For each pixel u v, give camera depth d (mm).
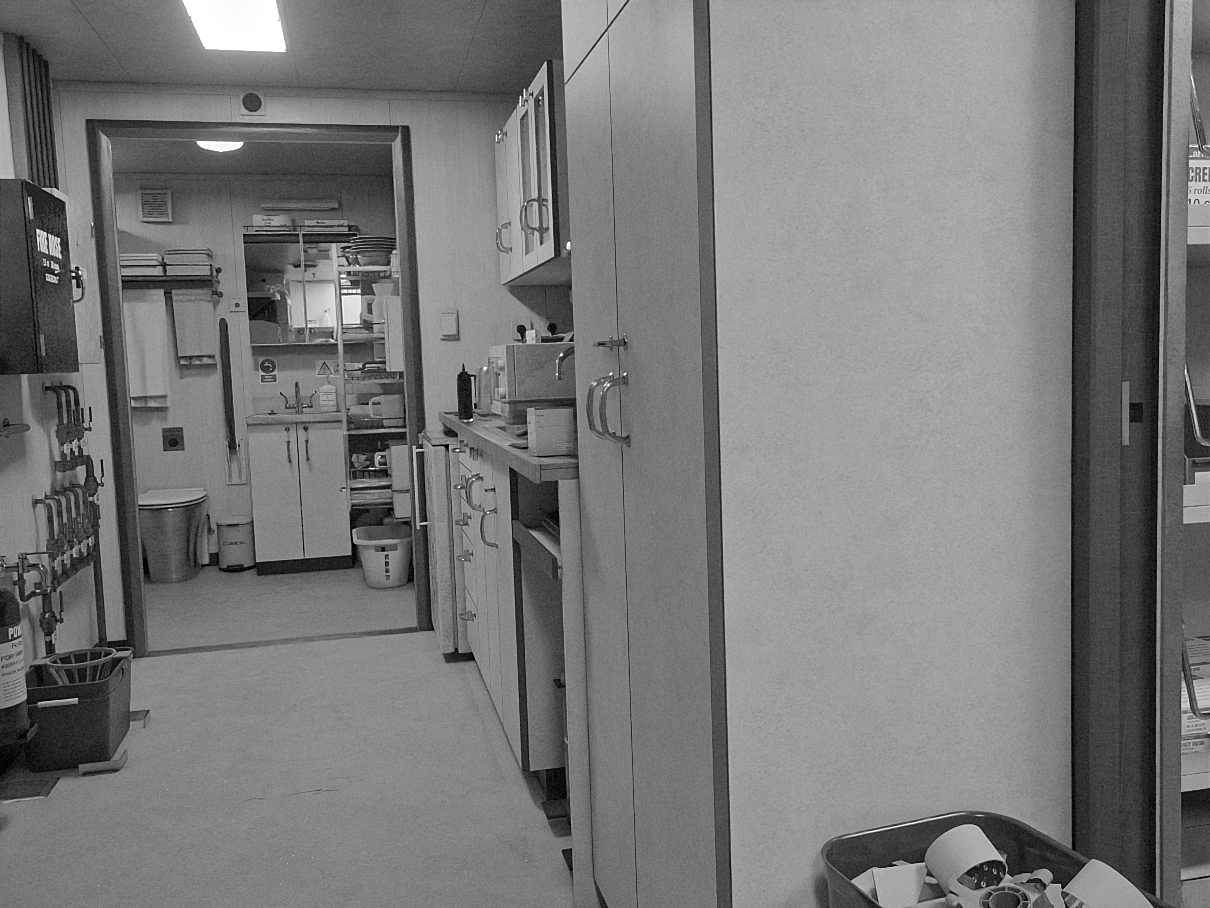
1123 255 1335
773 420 1322
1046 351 1403
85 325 3725
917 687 1397
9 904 2291
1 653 2658
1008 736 1435
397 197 4305
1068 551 1434
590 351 1902
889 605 1379
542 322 4472
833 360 1334
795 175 1304
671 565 1474
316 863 2417
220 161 5625
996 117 1360
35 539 3465
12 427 3079
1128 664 1384
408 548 5361
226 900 2267
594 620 1993
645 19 1455
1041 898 1194
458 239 4376
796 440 1331
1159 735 1388
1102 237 1342
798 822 1373
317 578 5647
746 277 1300
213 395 6057
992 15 1347
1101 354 1355
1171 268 1442
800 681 1358
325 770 2966
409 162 4295
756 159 1291
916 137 1337
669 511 1469
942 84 1339
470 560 3676
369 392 6253
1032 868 1361
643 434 1580
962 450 1386
